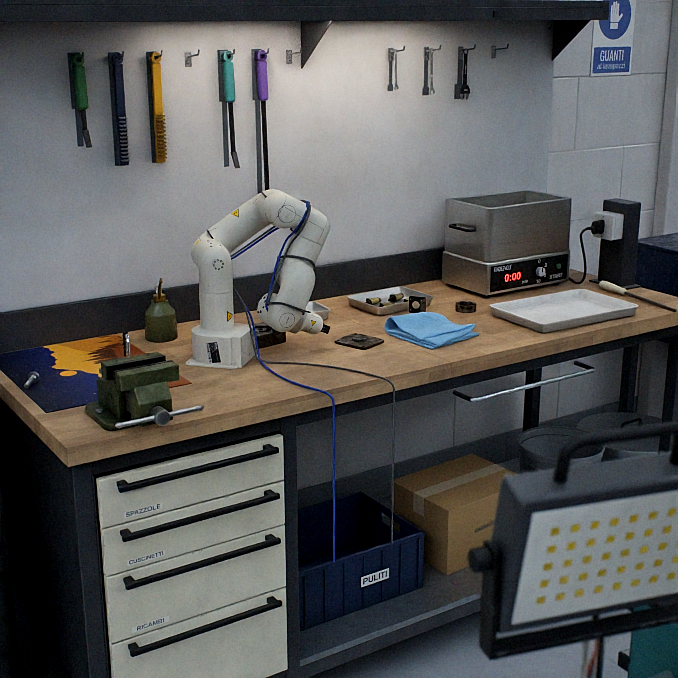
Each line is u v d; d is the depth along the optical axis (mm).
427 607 2736
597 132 3635
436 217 3215
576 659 2846
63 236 2580
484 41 3147
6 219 2492
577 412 3951
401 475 3530
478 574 2898
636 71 3665
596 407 4004
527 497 887
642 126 3752
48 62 2454
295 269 2434
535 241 3080
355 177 3013
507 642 969
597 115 3614
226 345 2426
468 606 2796
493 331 2725
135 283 2717
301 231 2439
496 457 3764
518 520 892
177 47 2620
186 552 2223
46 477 2373
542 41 3273
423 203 3174
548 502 890
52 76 2468
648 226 3904
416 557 2790
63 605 2432
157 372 2025
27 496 2553
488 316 2863
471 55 3133
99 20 2278
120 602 2163
